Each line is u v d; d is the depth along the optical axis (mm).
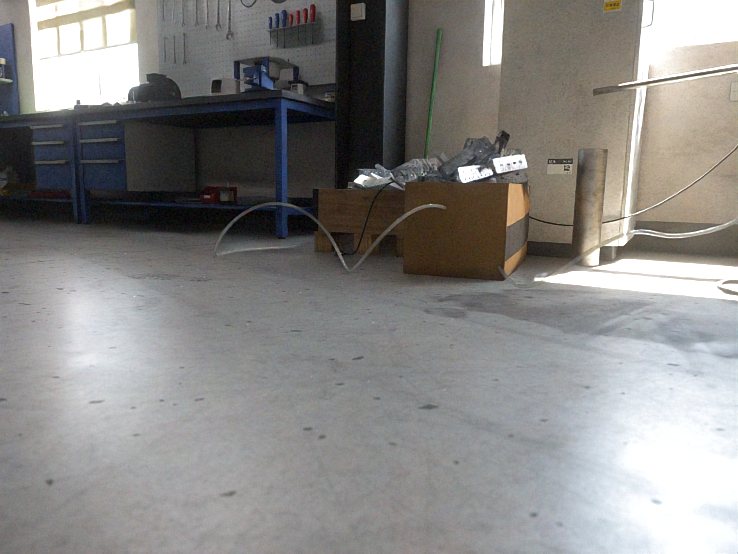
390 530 485
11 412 721
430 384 851
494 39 3297
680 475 588
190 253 2460
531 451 637
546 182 2517
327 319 1263
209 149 4402
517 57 2514
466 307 1418
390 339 1103
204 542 464
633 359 997
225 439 654
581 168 2233
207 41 4242
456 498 537
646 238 2899
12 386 814
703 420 733
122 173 3851
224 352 998
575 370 930
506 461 613
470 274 1879
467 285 1749
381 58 3375
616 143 2351
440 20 3317
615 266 2263
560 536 481
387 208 2434
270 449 631
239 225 4308
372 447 640
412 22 3409
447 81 3342
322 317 1282
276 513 508
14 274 1814
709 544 473
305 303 1434
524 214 2128
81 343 1040
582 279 1909
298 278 1829
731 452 643
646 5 2349
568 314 1357
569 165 2457
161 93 4122
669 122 2782
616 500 538
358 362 954
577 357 1004
